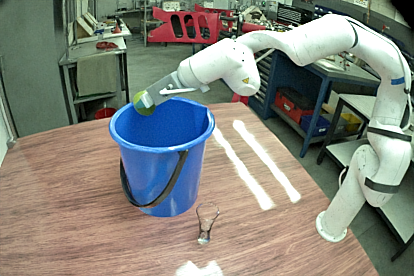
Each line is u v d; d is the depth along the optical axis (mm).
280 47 449
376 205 441
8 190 723
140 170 575
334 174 2029
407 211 1361
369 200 446
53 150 917
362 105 1546
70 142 962
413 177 1710
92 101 2901
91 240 621
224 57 441
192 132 730
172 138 781
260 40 487
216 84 3401
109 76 1711
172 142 790
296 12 4011
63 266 545
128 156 563
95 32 2480
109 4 6166
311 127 1952
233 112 1201
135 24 7033
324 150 1993
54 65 1572
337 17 325
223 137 1025
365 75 1826
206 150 951
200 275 570
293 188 814
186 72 496
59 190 751
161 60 4286
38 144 948
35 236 600
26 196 713
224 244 642
